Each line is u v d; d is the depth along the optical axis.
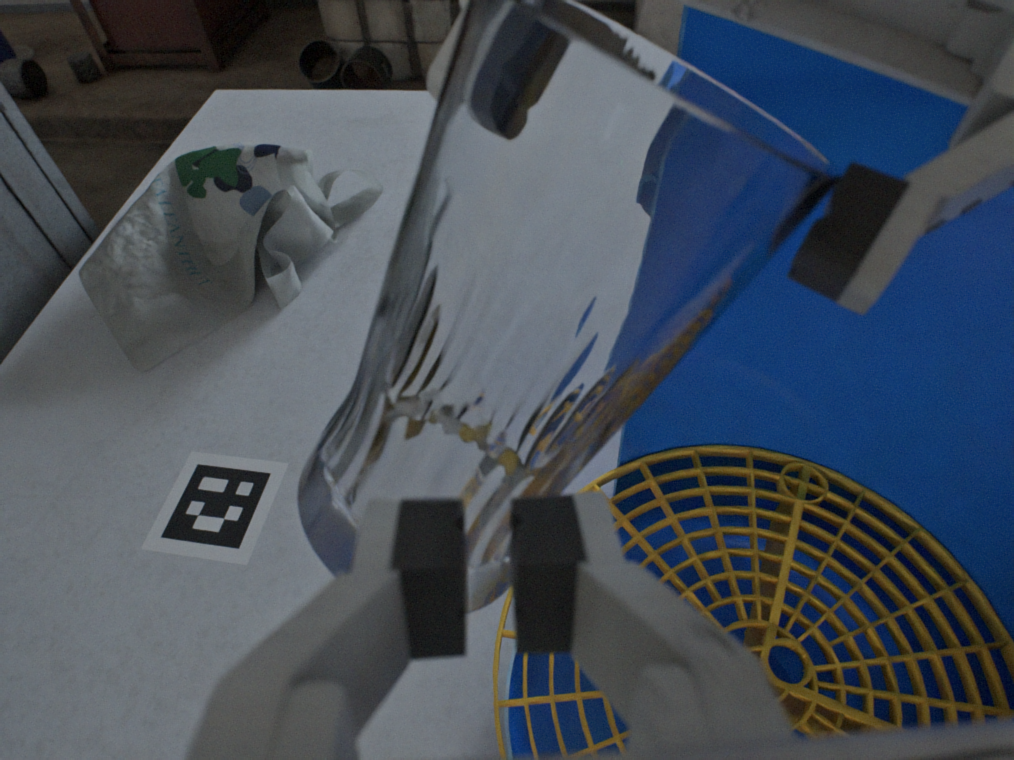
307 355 0.579
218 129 0.838
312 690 0.062
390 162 0.772
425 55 2.324
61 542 0.469
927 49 0.112
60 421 0.541
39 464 0.514
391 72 2.307
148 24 2.427
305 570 0.451
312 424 0.531
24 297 0.716
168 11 2.378
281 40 2.699
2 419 0.544
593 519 0.088
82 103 2.422
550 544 0.084
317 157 0.785
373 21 2.246
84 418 0.542
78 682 0.406
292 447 0.517
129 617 0.433
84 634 0.426
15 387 0.567
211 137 0.825
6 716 0.393
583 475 0.493
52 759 0.378
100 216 2.119
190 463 0.510
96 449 0.521
